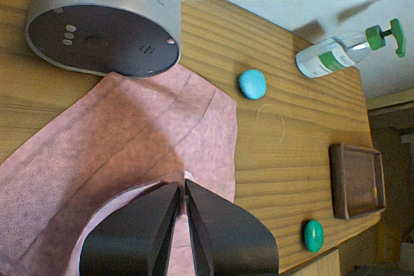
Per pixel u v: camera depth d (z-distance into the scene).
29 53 0.171
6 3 0.164
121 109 0.198
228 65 0.294
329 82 0.445
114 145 0.187
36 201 0.157
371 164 0.491
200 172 0.230
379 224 2.393
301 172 0.345
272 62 0.348
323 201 0.368
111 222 0.075
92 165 0.175
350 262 1.948
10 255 0.141
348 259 1.934
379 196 0.476
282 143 0.330
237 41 0.311
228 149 0.252
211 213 0.088
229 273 0.065
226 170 0.247
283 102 0.348
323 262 0.495
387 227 2.550
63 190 0.165
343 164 0.377
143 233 0.070
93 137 0.184
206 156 0.233
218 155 0.243
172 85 0.234
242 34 0.320
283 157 0.327
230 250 0.066
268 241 0.069
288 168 0.329
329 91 0.439
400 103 1.759
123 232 0.070
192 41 0.267
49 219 0.159
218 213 0.087
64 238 0.162
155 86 0.223
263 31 0.349
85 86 0.193
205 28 0.282
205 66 0.272
